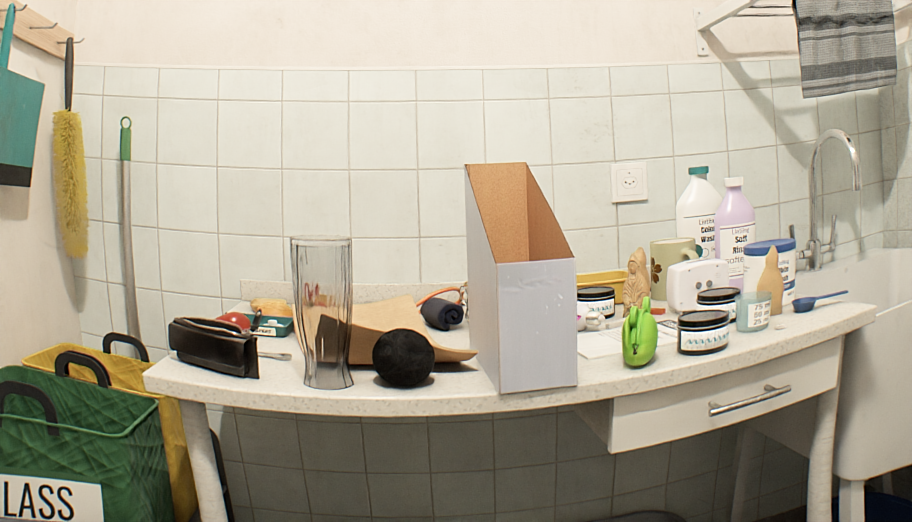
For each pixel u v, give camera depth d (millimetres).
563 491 1206
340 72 1441
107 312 1220
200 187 1337
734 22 1573
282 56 1438
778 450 1258
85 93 1358
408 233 1361
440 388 722
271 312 1073
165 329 1232
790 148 1497
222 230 1317
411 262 1344
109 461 616
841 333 746
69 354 823
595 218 1408
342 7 1483
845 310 792
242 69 1418
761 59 1551
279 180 1362
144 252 1277
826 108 1536
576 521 1178
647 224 1415
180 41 1421
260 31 1448
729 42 1557
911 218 1338
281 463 1166
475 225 891
